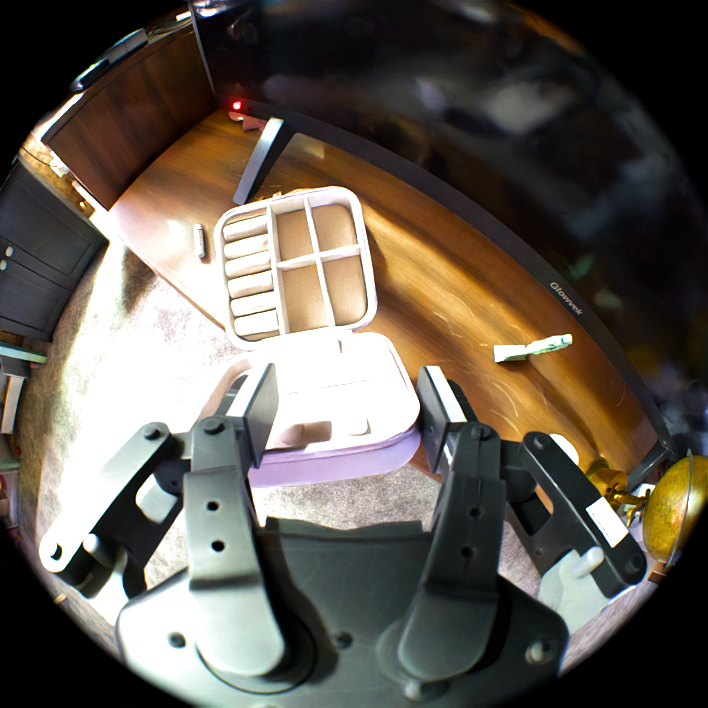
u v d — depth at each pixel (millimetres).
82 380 809
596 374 303
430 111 156
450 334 296
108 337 845
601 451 287
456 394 99
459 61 101
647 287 135
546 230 185
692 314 100
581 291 205
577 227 158
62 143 150
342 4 82
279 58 154
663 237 93
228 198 307
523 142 132
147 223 297
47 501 680
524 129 122
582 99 70
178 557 739
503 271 313
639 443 294
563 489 50
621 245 134
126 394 821
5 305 450
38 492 676
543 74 74
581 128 89
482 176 185
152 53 155
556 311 311
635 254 127
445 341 295
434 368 108
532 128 117
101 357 831
